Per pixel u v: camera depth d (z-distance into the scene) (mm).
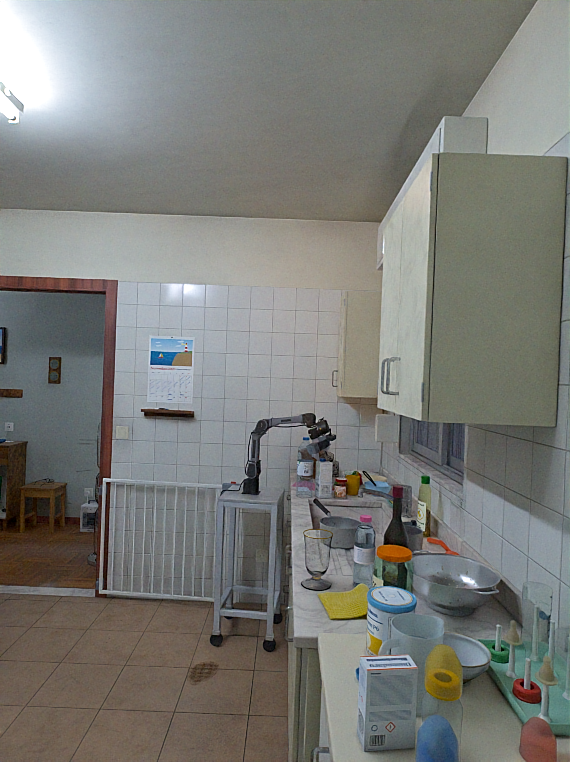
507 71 1498
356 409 3201
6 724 2029
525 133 1365
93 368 4729
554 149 1208
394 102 1827
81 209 3159
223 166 2436
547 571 1169
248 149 2246
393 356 1480
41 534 4407
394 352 1468
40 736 1970
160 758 1880
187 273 3200
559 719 857
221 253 3198
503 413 1148
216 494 3110
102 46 1577
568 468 1096
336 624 1212
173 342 3201
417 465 2349
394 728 776
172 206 3038
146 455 3209
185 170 2500
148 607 3099
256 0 1361
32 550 4006
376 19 1415
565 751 787
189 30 1489
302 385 3202
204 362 3203
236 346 3202
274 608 2717
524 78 1383
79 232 3201
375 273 3195
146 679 2365
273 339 3200
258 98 1835
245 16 1422
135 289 3202
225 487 3094
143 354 3204
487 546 1512
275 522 2633
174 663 2506
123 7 1406
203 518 3210
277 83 1738
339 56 1581
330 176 2506
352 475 2680
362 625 1212
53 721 2057
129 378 3206
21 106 1919
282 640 2767
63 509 4628
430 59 1579
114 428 3208
